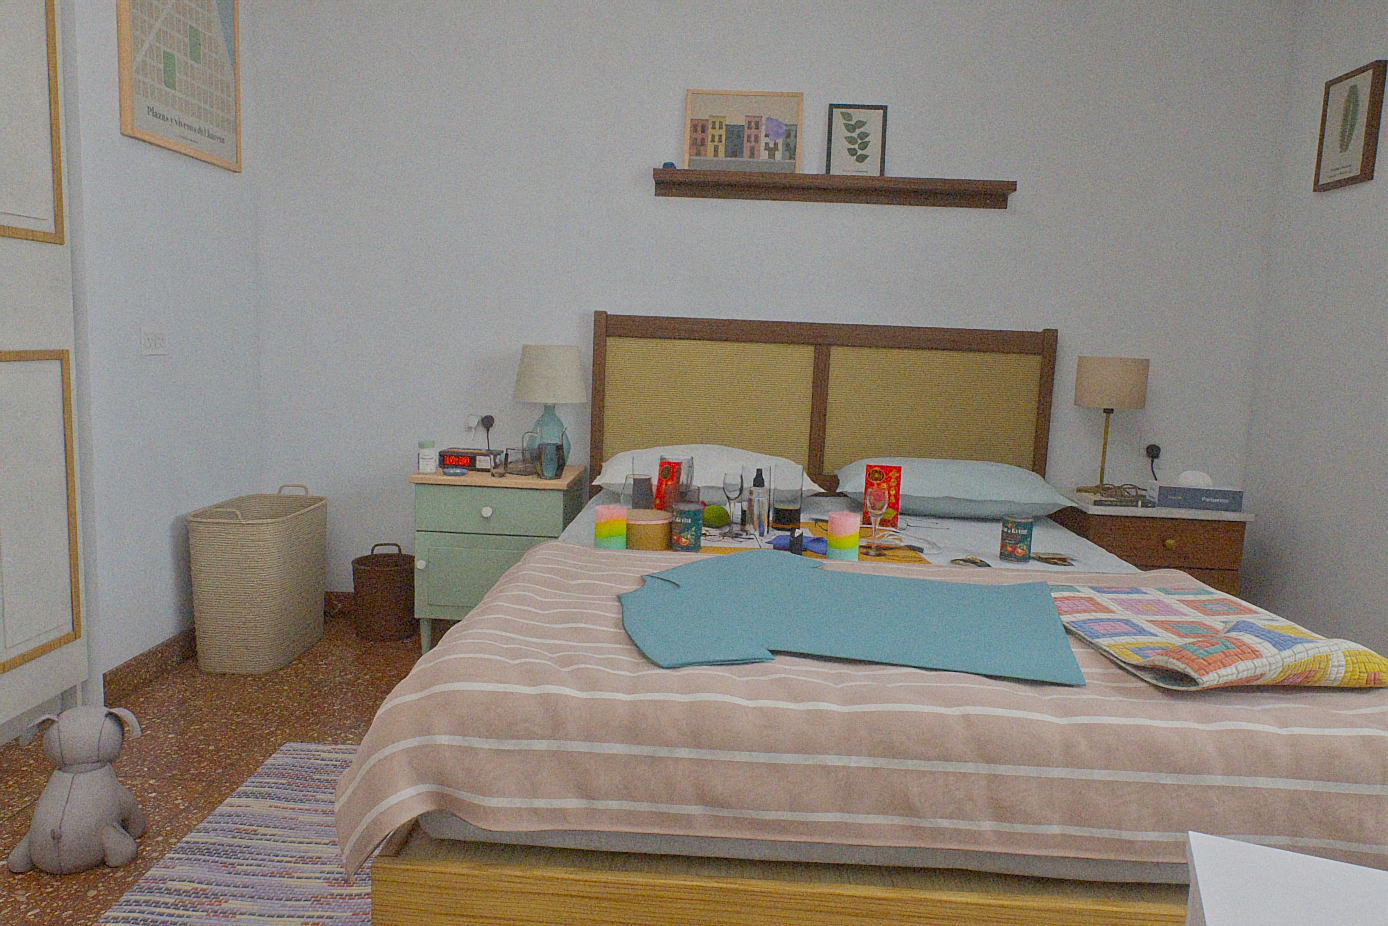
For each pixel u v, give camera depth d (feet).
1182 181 9.806
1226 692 4.354
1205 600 5.542
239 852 5.879
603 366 10.066
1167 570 6.547
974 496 8.551
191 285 9.030
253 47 9.976
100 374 7.776
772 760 3.892
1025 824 3.855
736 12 9.761
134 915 5.197
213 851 5.859
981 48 9.715
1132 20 9.627
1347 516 8.446
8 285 6.826
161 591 8.768
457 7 9.858
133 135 7.934
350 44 9.945
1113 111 9.744
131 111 7.892
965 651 4.619
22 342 6.987
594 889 3.993
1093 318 10.014
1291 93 9.597
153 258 8.418
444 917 4.035
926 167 9.884
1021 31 9.680
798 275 10.072
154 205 8.397
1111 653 4.611
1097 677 4.426
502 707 3.940
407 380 10.372
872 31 9.734
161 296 8.562
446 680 4.030
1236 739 3.867
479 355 10.307
